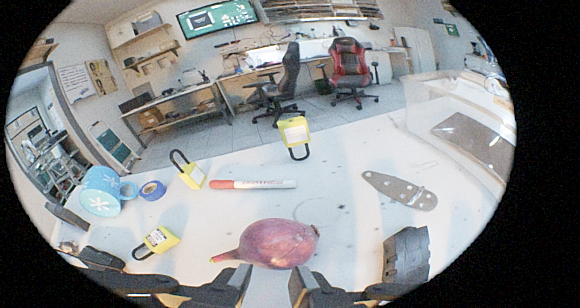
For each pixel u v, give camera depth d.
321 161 0.297
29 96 1.562
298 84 2.935
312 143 0.353
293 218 0.205
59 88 1.063
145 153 2.410
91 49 1.566
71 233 0.183
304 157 0.309
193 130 2.747
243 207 0.243
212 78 2.725
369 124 0.359
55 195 1.379
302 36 2.412
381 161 0.251
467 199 0.106
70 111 1.259
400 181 0.199
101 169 0.305
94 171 0.286
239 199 0.261
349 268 0.110
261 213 0.225
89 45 1.494
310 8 1.876
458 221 0.088
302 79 2.890
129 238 0.198
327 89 2.713
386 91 2.371
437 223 0.110
